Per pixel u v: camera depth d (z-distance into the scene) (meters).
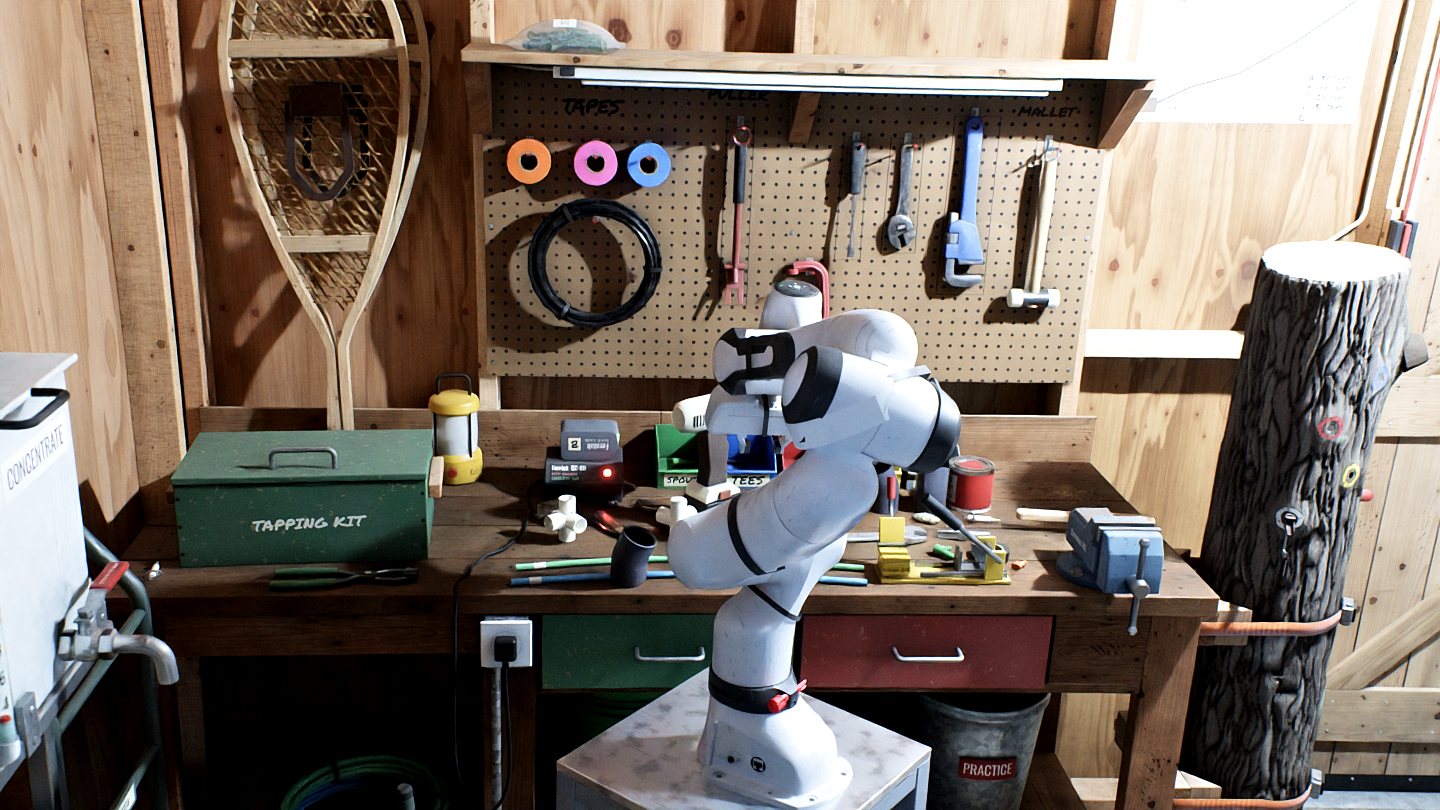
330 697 3.104
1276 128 2.824
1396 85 2.782
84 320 2.481
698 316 2.769
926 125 2.674
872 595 2.287
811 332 1.766
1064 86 2.669
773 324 2.023
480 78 2.453
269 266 2.771
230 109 2.598
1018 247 2.769
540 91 2.601
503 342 2.759
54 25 2.354
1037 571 2.399
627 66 2.419
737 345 1.911
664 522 2.454
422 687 3.113
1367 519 3.150
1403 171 2.781
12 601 1.266
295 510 2.289
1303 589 2.402
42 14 2.306
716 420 2.132
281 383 2.854
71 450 1.395
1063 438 2.910
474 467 2.676
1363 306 2.237
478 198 2.666
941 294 2.790
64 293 2.391
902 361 1.643
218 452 2.355
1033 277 2.757
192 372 2.744
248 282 2.779
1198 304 2.938
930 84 2.477
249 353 2.828
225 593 2.214
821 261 2.749
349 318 2.673
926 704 2.704
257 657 2.902
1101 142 2.692
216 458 2.329
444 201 2.752
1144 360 2.972
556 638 2.284
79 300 2.457
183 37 2.618
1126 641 2.384
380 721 3.134
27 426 1.202
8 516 1.253
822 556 1.841
